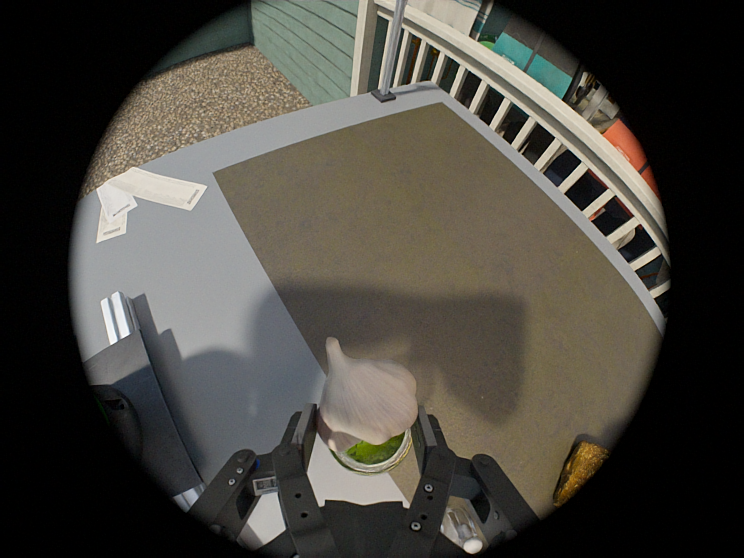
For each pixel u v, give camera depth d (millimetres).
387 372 150
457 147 733
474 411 427
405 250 551
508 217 637
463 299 518
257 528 313
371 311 482
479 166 709
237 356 418
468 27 947
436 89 876
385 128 726
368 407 135
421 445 131
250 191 566
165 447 306
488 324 502
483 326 498
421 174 660
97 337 389
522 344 492
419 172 662
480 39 1632
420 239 569
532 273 571
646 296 600
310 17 1494
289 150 638
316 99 1988
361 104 768
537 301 540
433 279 529
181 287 454
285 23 1769
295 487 92
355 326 466
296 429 133
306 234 536
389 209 595
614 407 455
